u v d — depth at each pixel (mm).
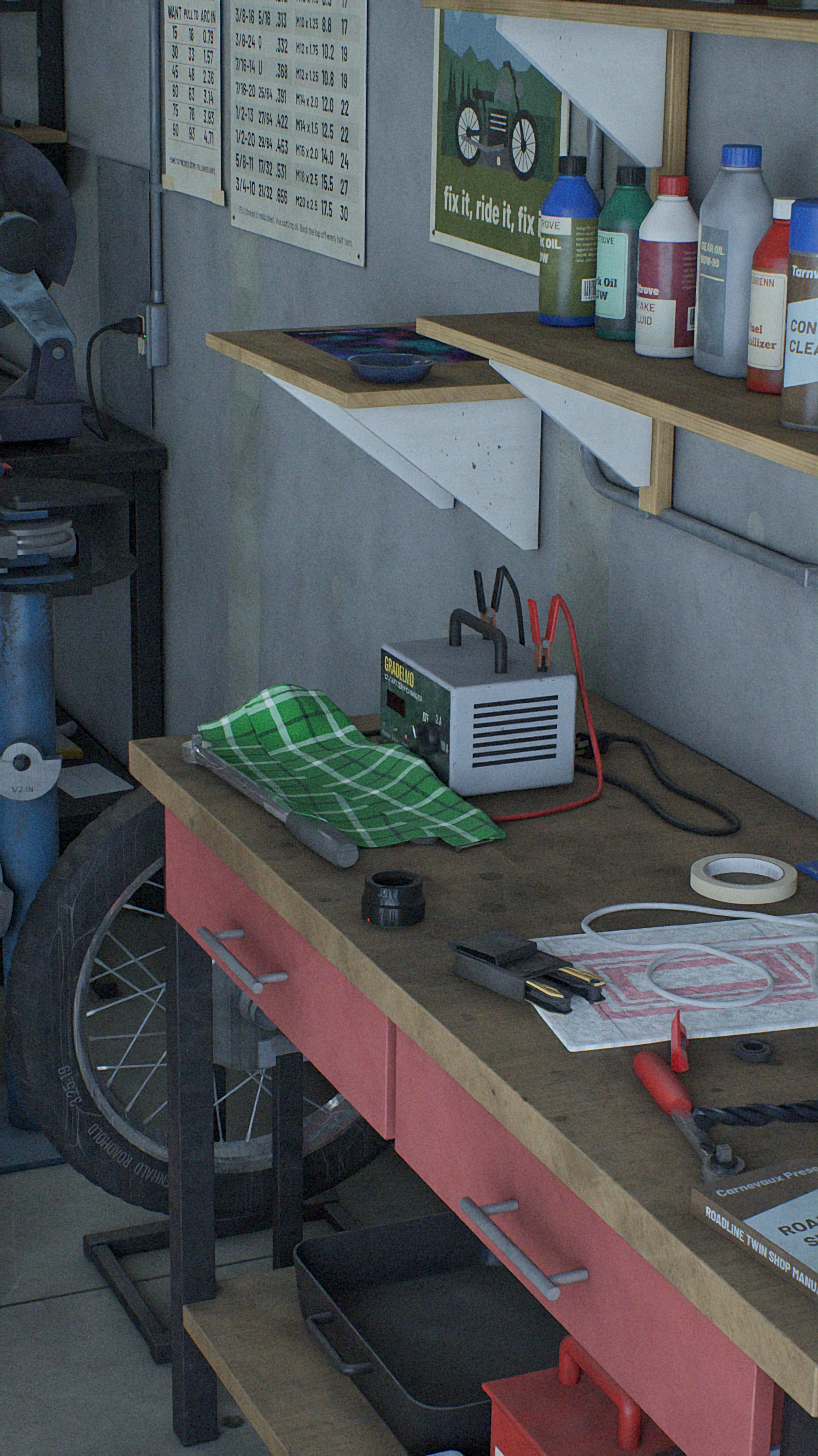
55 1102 3445
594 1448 2576
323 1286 3234
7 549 3771
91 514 5247
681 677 3088
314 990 2618
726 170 2615
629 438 3024
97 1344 3521
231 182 4292
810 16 2273
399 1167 4035
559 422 2985
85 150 5034
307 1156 3626
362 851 2721
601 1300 2086
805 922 2504
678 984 2382
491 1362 3100
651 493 3051
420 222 3635
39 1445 3285
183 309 4599
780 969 2417
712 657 3016
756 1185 1966
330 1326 3091
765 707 2919
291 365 3293
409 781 2874
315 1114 3661
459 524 3622
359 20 3740
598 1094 2167
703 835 2782
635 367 2697
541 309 2966
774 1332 1809
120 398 4966
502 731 2863
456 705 2833
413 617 3803
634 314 2848
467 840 2739
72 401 4748
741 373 2636
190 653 4761
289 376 3273
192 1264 3216
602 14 2533
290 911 2623
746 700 2955
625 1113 2133
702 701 3048
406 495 3780
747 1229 1905
